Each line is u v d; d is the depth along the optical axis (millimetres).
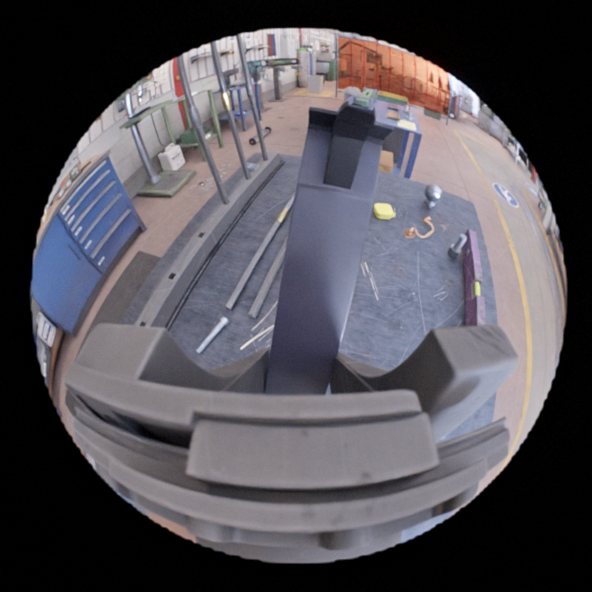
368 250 532
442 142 2748
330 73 5254
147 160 1875
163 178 2129
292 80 4357
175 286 441
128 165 1847
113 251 1470
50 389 801
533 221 1871
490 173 2370
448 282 481
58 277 969
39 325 847
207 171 2202
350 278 105
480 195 1985
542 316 1201
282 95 4120
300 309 110
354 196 95
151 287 499
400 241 546
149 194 2040
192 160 2404
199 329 443
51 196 870
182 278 457
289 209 606
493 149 3219
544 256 1552
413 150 1038
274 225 557
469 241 493
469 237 496
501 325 1212
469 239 495
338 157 82
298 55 3702
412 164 1113
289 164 745
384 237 553
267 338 431
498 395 980
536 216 1963
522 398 919
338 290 107
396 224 577
